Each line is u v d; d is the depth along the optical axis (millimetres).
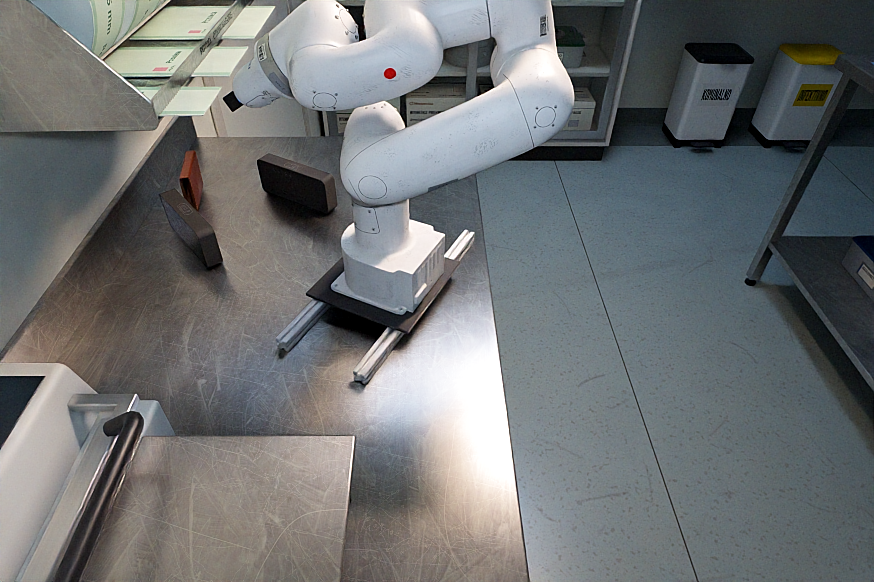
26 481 529
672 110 3144
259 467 579
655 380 1924
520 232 2548
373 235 793
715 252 2448
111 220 939
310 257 973
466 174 632
